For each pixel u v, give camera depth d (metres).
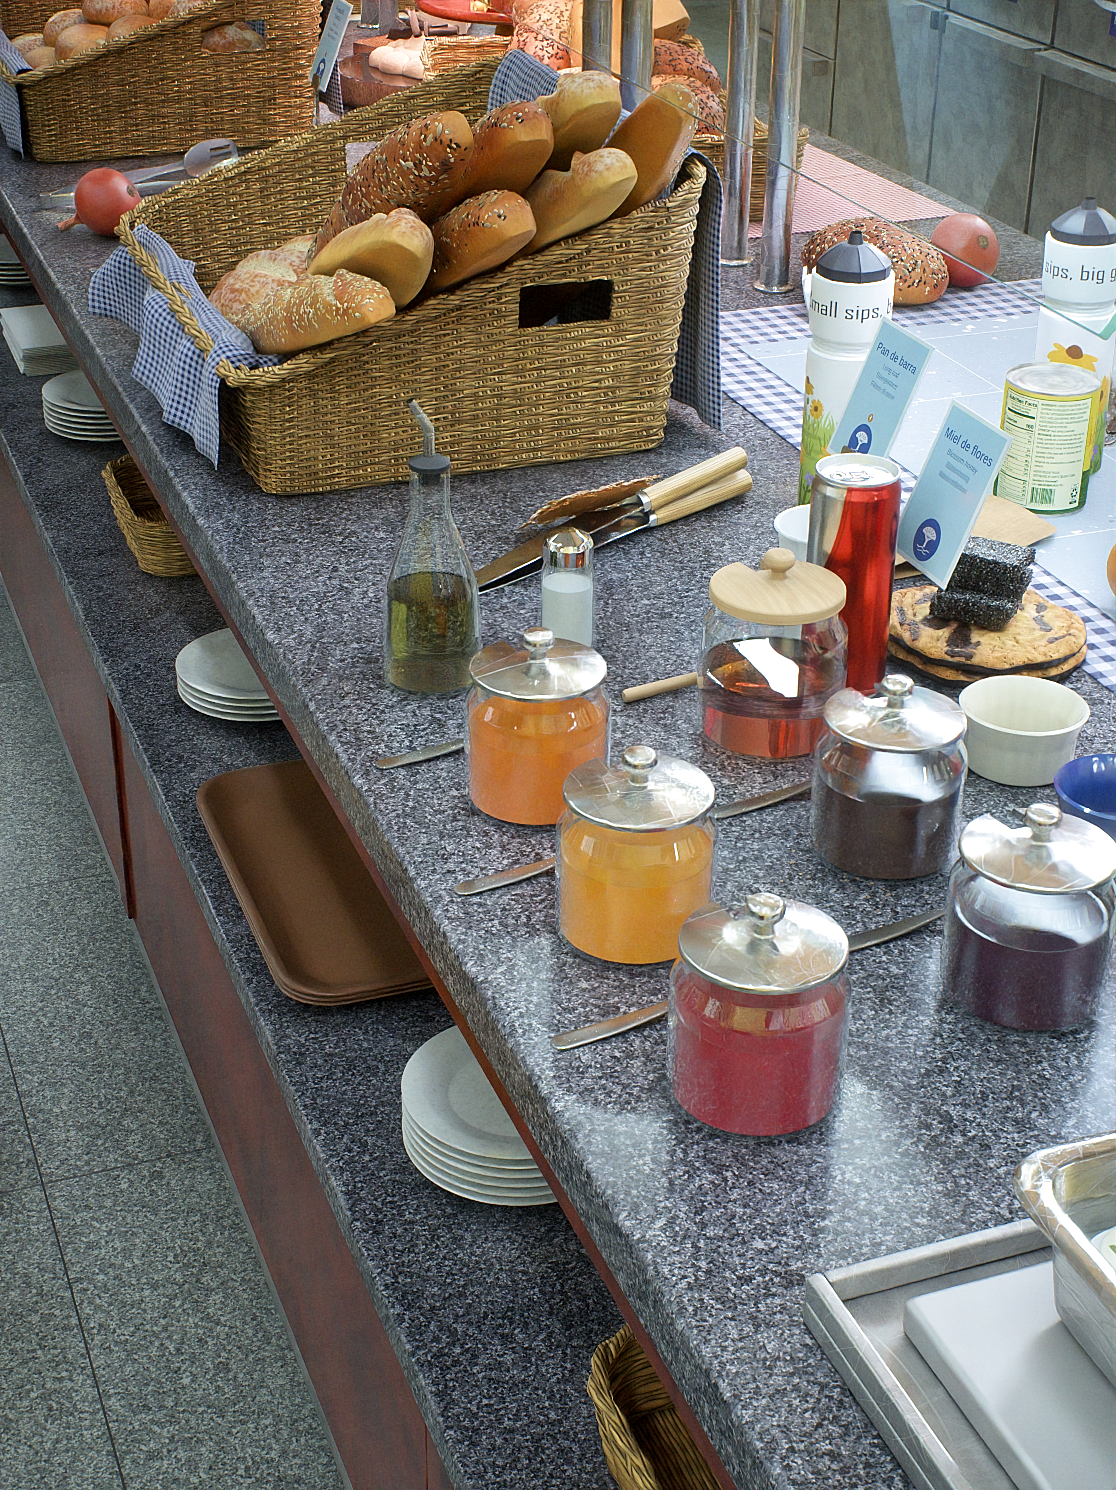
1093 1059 1.129
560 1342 1.524
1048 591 1.630
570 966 1.198
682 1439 1.438
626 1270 1.017
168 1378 2.120
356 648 1.536
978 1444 0.884
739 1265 0.992
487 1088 1.690
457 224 1.629
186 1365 2.136
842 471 1.422
